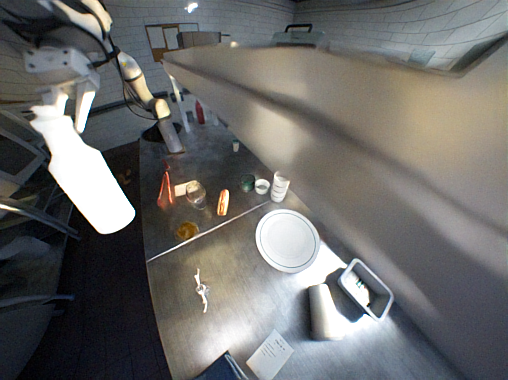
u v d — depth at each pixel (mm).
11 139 902
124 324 893
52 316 779
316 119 62
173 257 484
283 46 59
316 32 2087
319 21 1940
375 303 393
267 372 296
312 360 313
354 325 364
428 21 1060
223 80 126
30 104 1143
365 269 428
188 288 424
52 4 137
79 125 178
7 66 1112
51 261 945
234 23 1947
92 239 1317
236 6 1767
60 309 867
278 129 73
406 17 1149
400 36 1257
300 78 60
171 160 861
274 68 70
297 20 2227
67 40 162
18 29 146
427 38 1102
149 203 636
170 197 644
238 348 331
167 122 750
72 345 748
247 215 618
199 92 178
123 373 697
